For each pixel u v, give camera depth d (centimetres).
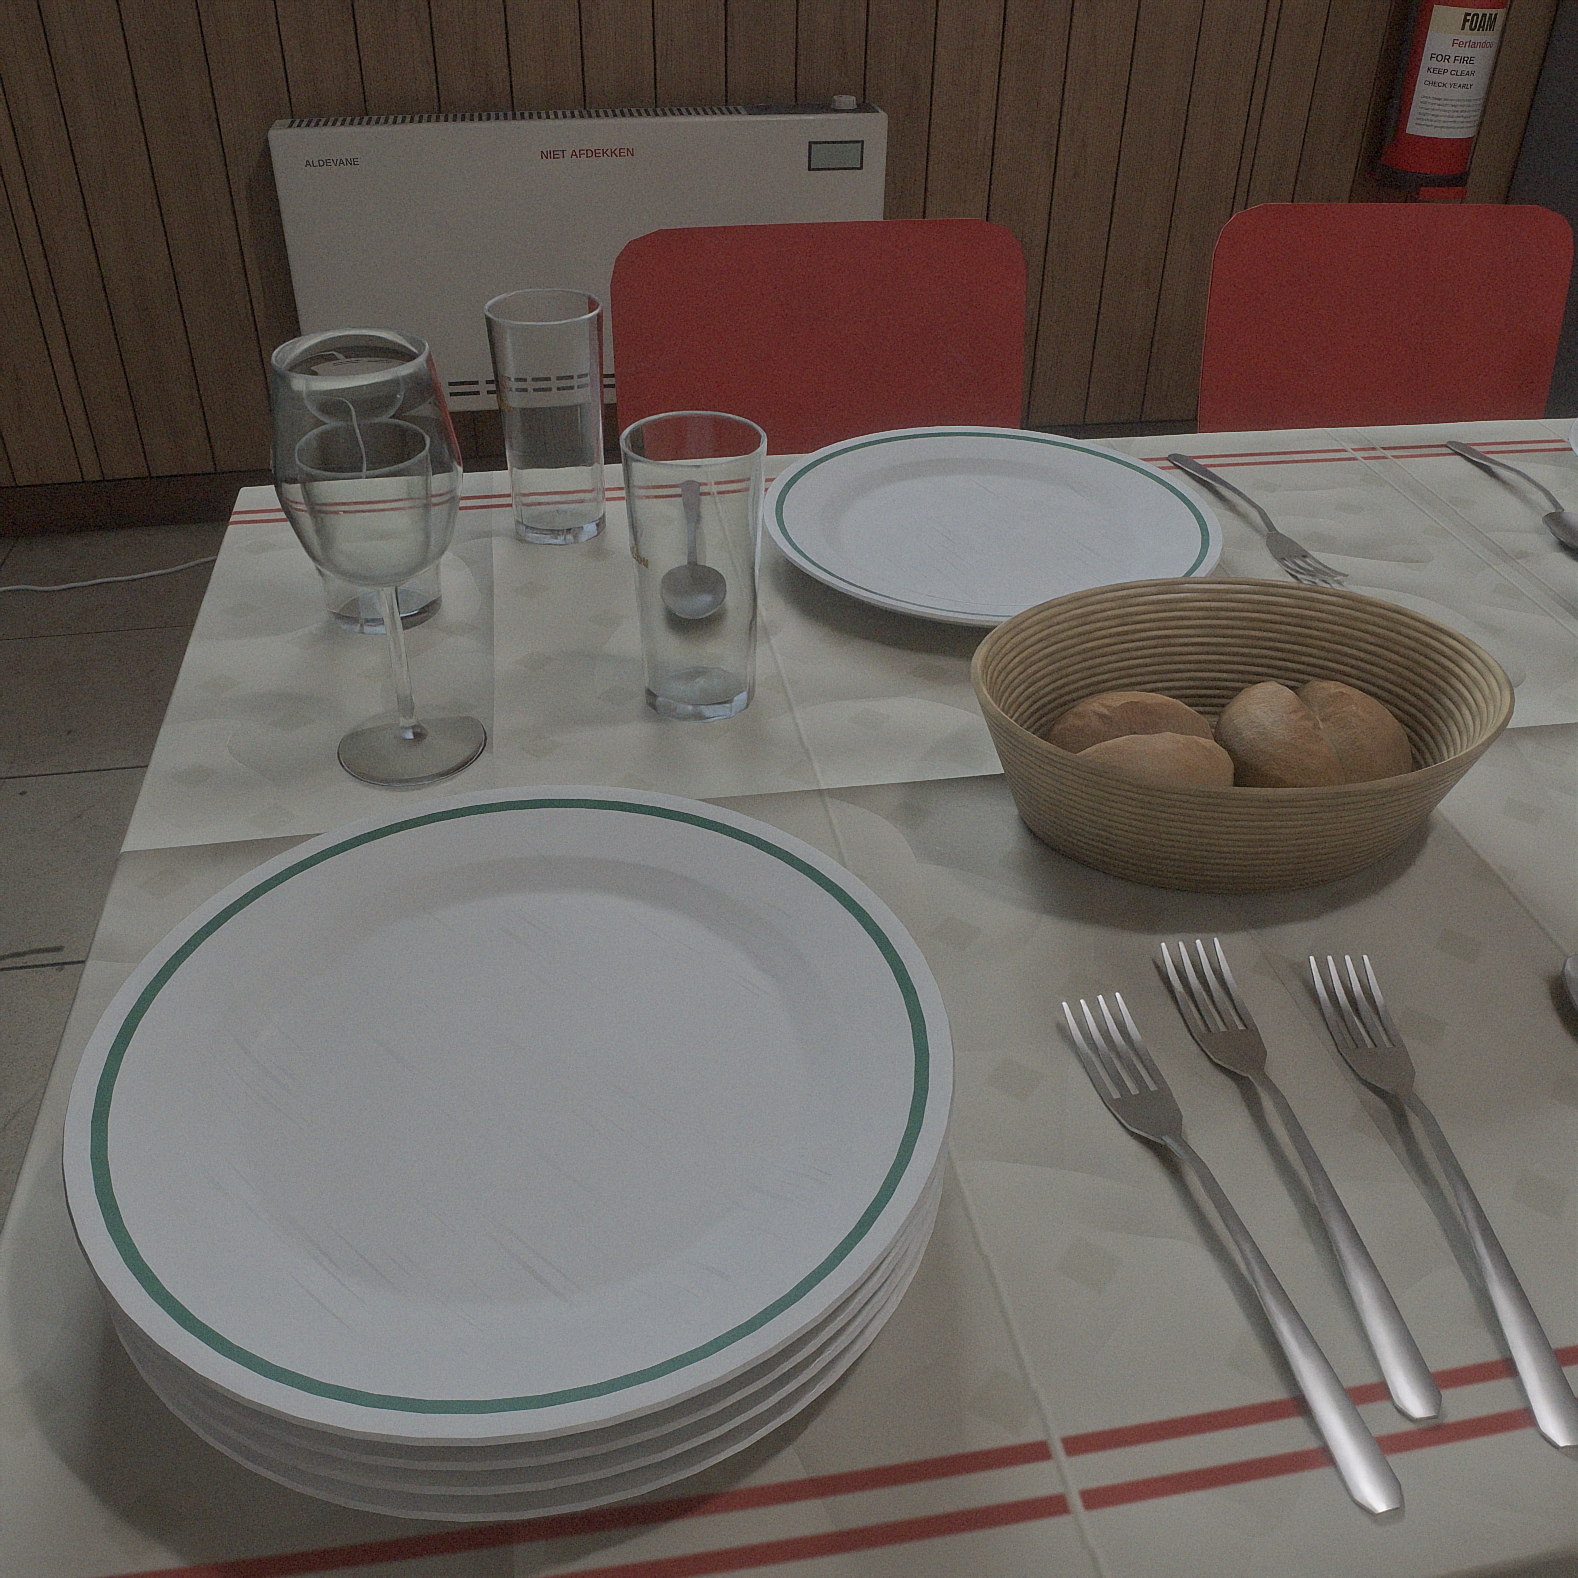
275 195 228.3
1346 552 86.3
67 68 212.5
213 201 227.2
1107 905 59.2
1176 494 87.6
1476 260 136.9
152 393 243.0
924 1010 45.9
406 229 223.7
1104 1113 50.1
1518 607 81.0
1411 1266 44.9
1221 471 96.0
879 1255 38.2
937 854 61.8
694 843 53.3
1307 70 243.7
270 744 68.0
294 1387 34.8
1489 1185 47.5
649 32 223.8
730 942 50.4
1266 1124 49.7
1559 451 100.3
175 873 60.1
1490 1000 54.8
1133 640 68.5
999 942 57.3
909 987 46.8
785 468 95.2
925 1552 37.5
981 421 132.7
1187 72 240.8
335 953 49.6
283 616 78.1
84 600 233.4
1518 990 55.3
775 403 129.2
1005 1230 46.0
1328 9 238.9
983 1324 43.2
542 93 226.4
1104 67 238.2
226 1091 44.2
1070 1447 40.0
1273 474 95.8
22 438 243.4
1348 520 90.1
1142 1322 43.3
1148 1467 39.5
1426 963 56.5
